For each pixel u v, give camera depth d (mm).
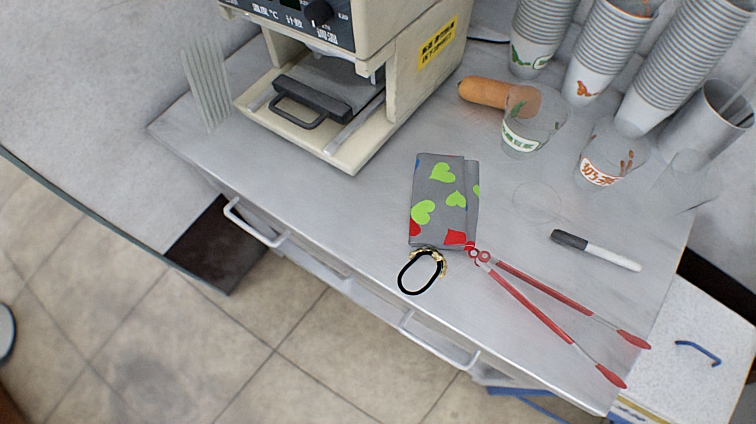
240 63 706
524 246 546
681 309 626
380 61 436
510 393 1036
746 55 451
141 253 1392
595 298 511
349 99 589
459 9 523
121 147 635
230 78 690
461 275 530
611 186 583
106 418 1128
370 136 583
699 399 553
